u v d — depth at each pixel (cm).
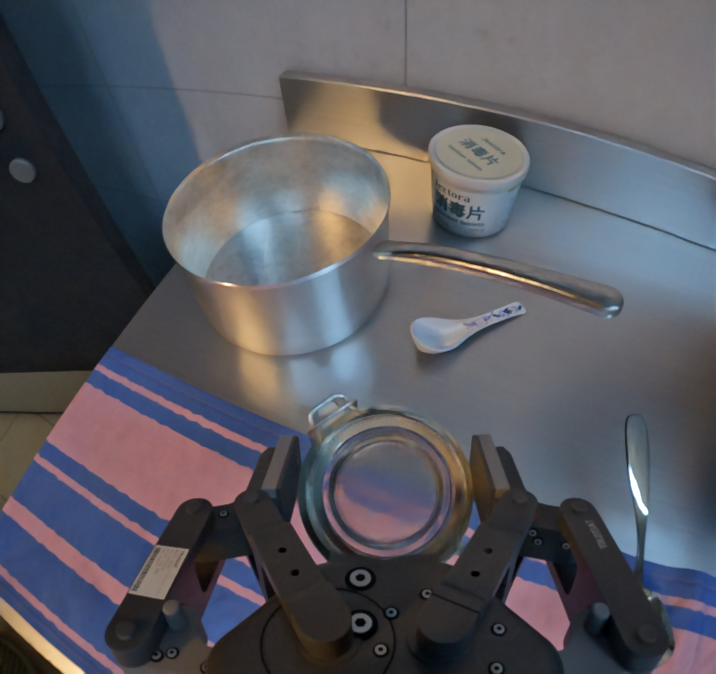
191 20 55.7
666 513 33.4
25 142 52.8
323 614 9.2
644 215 50.4
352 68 54.0
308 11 49.1
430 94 51.5
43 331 93.9
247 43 56.2
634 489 30.3
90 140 89.9
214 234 50.3
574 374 41.2
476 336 44.2
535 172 53.3
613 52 38.8
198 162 82.4
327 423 18.4
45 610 31.7
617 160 46.5
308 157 48.0
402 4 44.3
